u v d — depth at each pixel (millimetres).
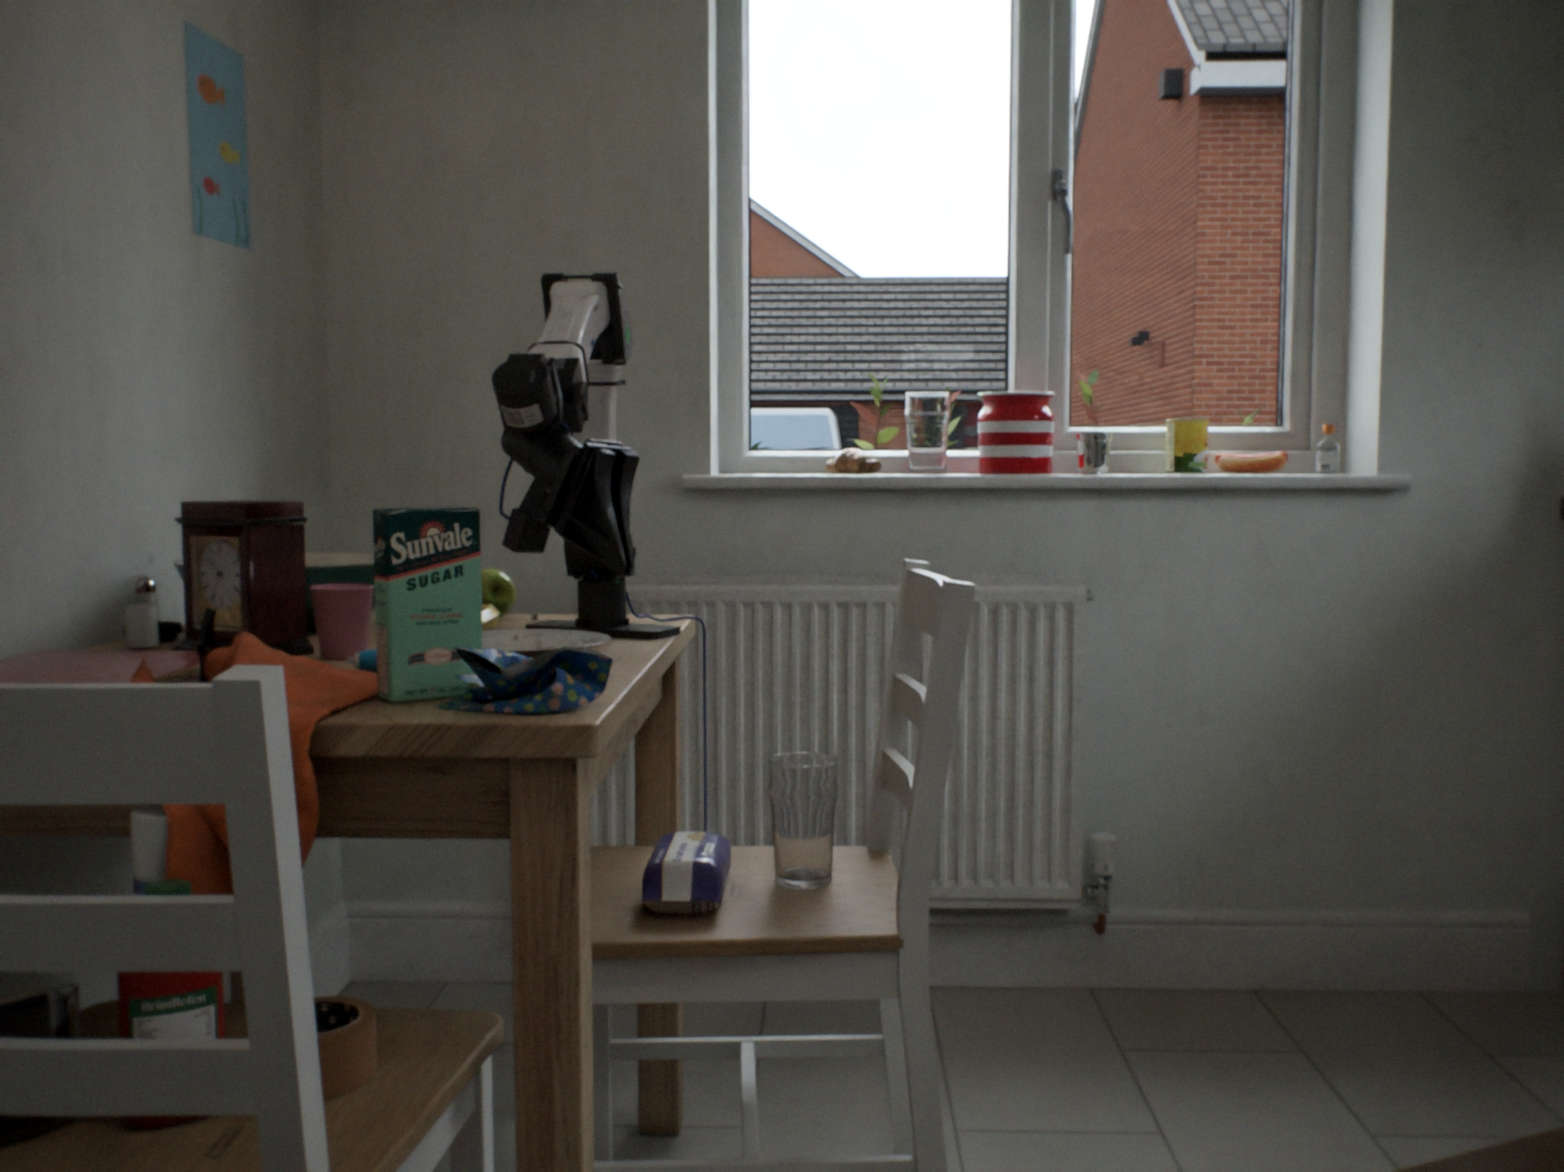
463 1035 1301
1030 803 2597
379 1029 1315
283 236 2426
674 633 1838
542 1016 1255
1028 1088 2252
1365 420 2659
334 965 2637
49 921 907
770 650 2587
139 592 1686
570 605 2667
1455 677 2631
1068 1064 2343
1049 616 2568
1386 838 2660
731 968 1582
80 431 1768
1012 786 2594
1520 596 2616
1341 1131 2106
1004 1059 2363
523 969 1252
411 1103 1162
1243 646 2638
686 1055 1946
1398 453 2601
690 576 2578
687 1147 2058
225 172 2190
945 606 1552
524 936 1249
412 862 2716
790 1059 2363
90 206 1791
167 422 2001
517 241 2614
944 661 1557
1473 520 2607
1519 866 2657
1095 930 2653
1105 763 2663
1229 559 2625
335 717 1242
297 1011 917
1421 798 2652
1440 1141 2075
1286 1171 1987
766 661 2589
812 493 2637
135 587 1684
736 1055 1949
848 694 2583
